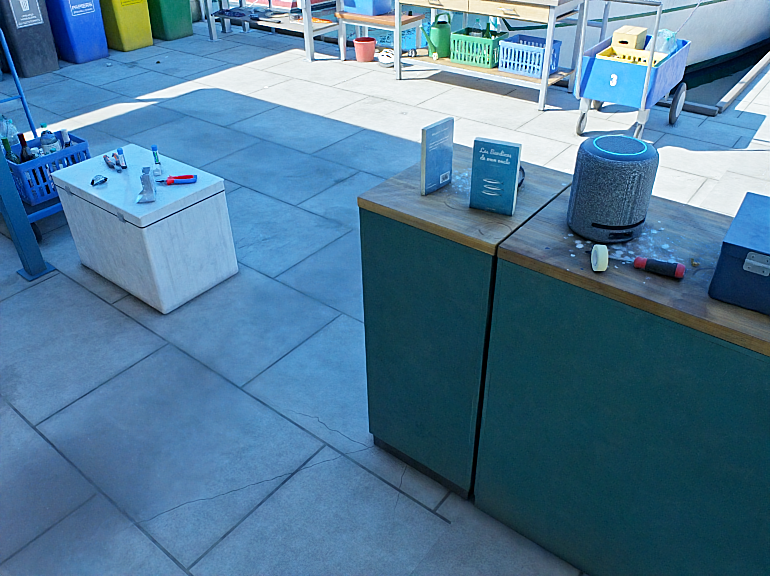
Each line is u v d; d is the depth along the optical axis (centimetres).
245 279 302.7
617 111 485.3
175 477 206.9
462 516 192.8
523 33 615.7
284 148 435.9
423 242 155.9
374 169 404.1
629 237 139.9
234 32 727.4
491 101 509.0
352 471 207.7
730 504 134.0
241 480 205.5
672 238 143.1
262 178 396.3
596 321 134.3
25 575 178.6
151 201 262.9
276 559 182.0
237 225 346.8
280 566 180.2
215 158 424.1
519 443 168.0
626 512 154.7
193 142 448.8
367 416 227.9
